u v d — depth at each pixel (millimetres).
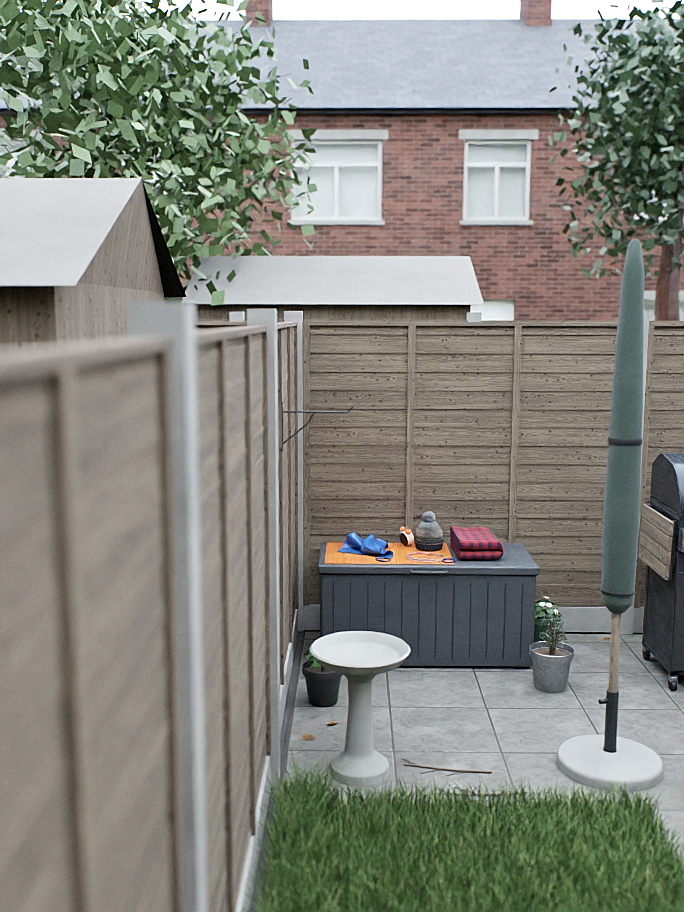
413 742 4069
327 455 5373
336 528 5436
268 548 3495
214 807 2254
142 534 1467
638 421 3587
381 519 5424
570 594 5470
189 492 1650
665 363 5260
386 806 3456
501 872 3007
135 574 1421
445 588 4845
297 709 4410
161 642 1621
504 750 3999
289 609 4843
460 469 5370
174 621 1653
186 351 1613
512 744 4055
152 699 1540
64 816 1078
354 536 5117
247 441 2867
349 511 5419
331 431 5349
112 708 1291
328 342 5275
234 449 2615
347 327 5259
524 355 5268
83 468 1148
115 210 3570
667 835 3249
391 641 3836
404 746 4031
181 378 1614
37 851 985
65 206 3611
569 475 5365
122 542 1340
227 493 2343
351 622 4881
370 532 5431
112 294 3827
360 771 3693
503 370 5277
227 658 2384
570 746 3912
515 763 3883
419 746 4031
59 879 1053
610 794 3486
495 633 4877
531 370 5274
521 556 5013
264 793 3401
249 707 2997
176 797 1689
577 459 5351
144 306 1597
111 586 1280
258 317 3406
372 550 4986
